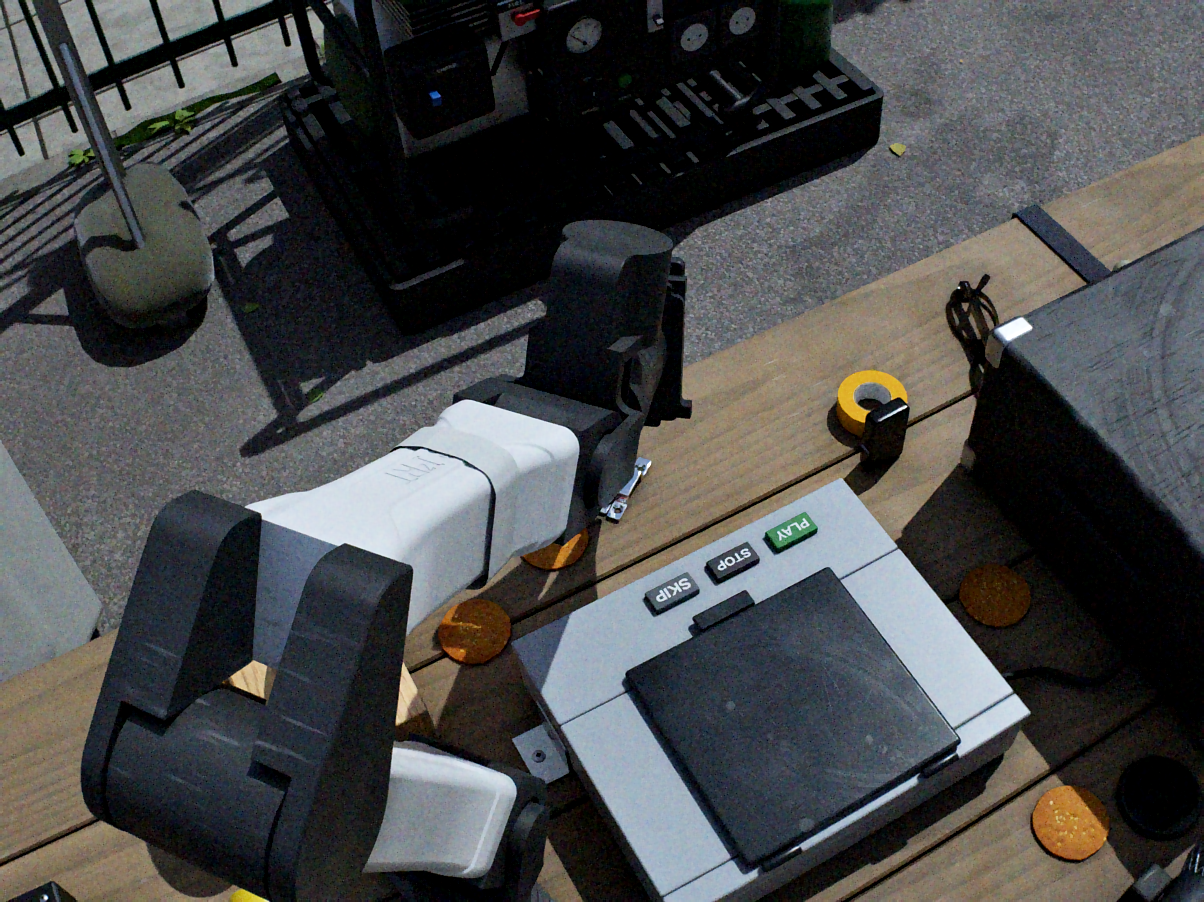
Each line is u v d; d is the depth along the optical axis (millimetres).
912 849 766
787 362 1014
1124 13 2555
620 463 633
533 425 582
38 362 2092
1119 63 2444
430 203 2045
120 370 2067
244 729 414
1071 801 773
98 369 2071
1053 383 794
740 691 771
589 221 678
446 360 2035
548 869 772
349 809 418
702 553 843
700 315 2065
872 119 2255
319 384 2020
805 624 797
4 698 860
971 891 746
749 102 2149
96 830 796
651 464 960
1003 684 771
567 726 772
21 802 810
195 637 414
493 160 2303
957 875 753
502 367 2019
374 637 403
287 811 392
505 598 895
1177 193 1118
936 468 943
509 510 543
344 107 2080
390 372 2026
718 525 923
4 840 792
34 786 817
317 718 395
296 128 2262
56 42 1946
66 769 825
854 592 818
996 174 2244
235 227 2267
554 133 2341
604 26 1905
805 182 2251
